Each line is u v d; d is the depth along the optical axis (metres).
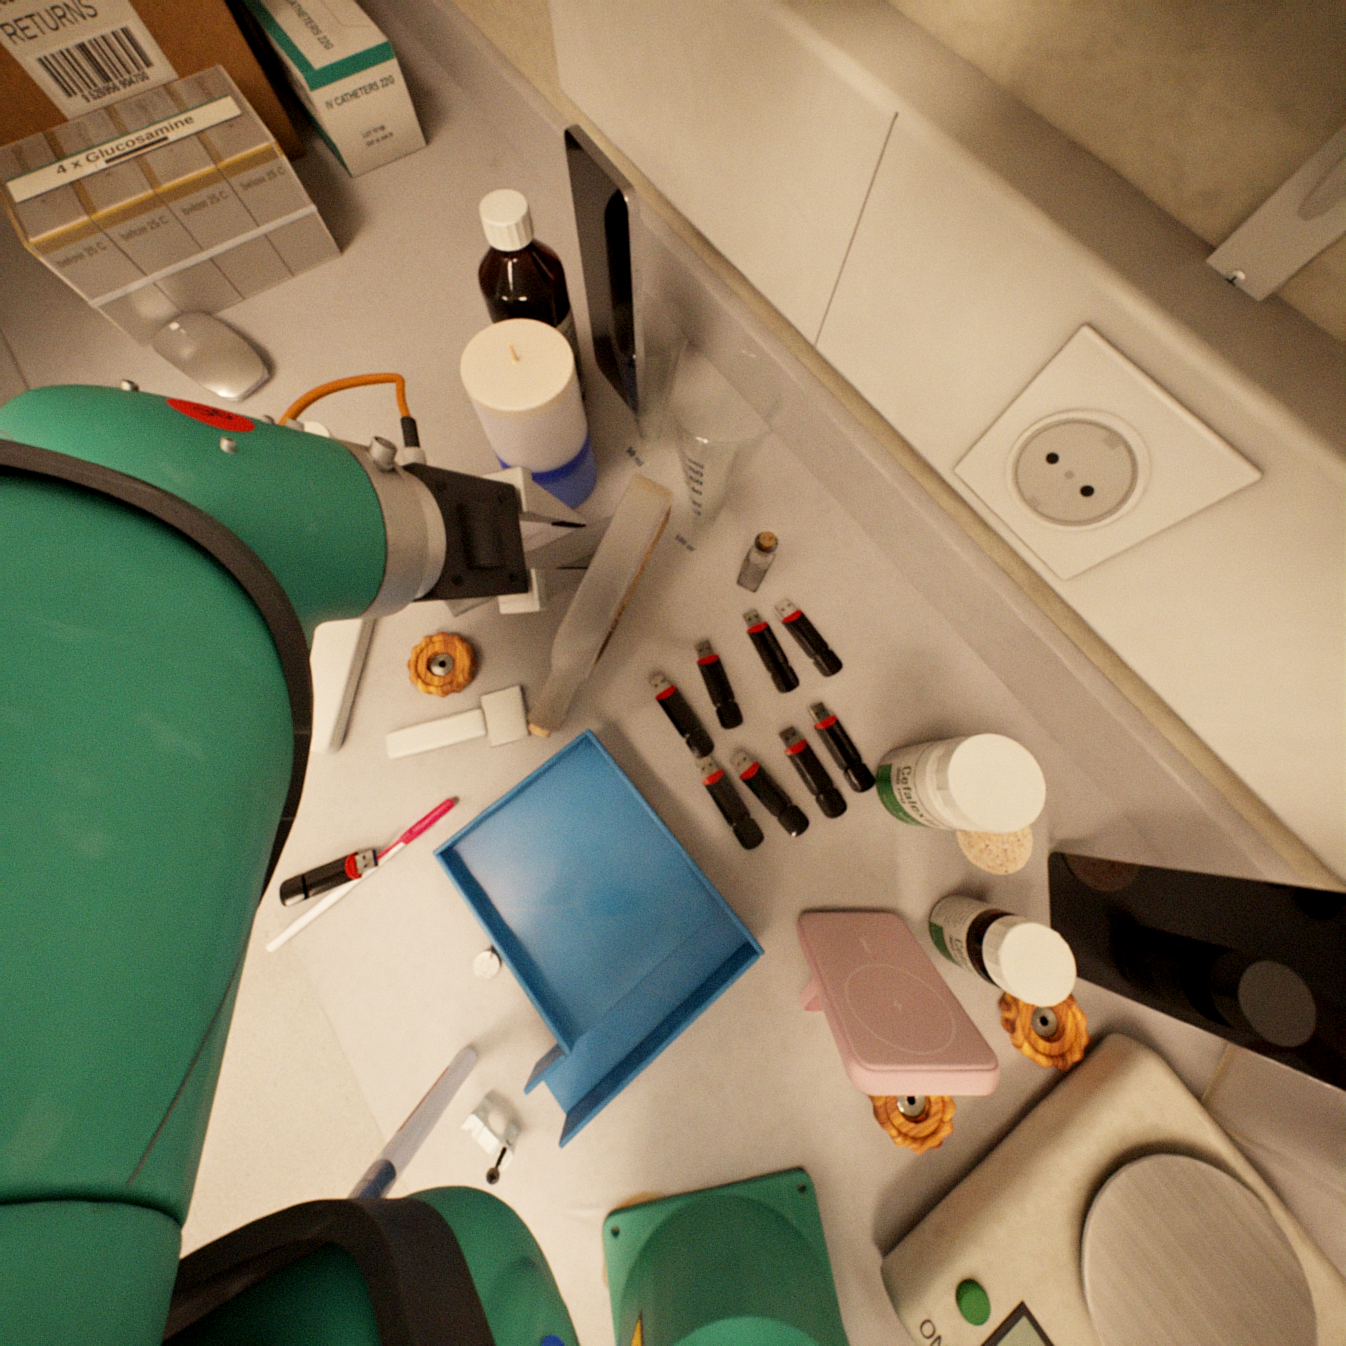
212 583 0.093
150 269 0.409
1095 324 0.181
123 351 0.445
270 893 0.329
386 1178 0.206
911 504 0.344
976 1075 0.222
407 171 0.507
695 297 0.410
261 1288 0.079
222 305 0.454
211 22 0.417
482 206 0.294
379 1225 0.069
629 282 0.316
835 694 0.367
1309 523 0.165
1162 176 0.178
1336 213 0.147
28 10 0.367
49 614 0.068
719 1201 0.279
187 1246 0.987
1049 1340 0.244
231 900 0.071
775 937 0.325
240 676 0.089
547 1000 0.300
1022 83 0.194
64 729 0.060
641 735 0.359
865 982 0.267
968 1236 0.258
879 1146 0.296
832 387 0.364
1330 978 0.193
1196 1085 0.305
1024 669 0.344
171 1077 0.053
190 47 0.420
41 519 0.077
